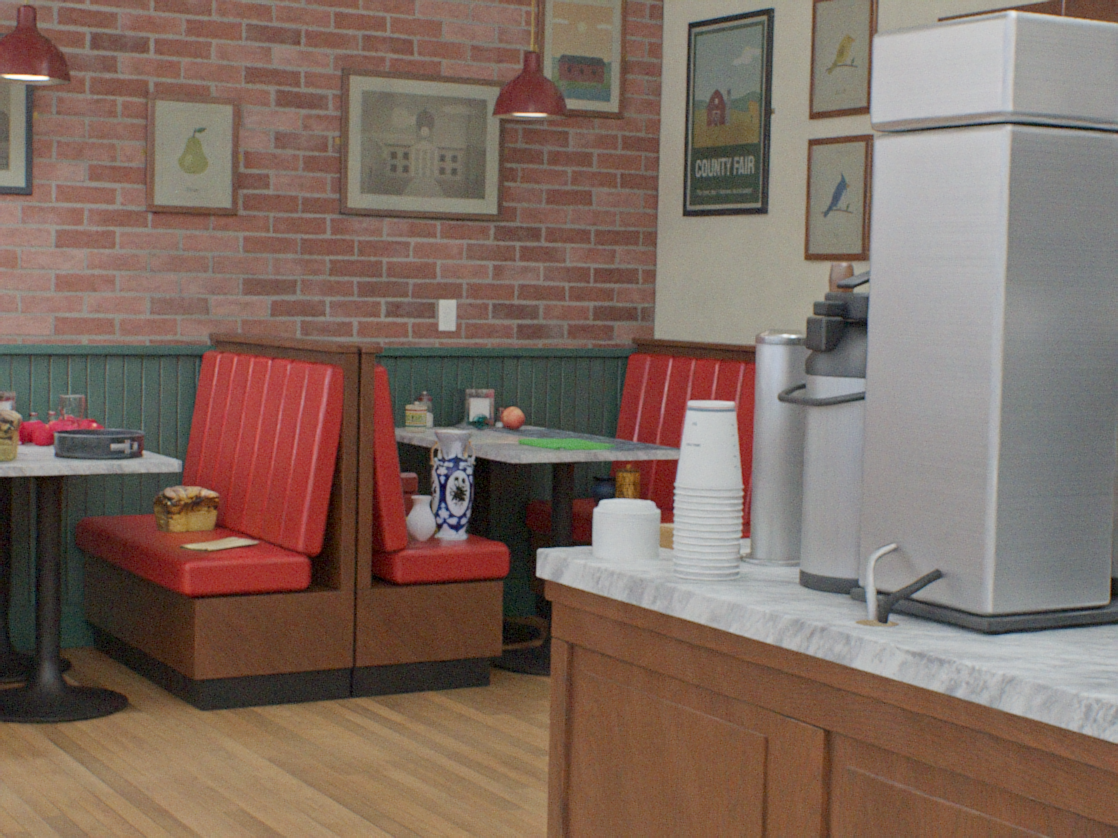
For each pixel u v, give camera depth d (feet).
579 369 25.527
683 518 8.350
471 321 24.762
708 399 23.962
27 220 21.935
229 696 19.442
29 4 21.784
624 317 25.857
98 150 22.272
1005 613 7.151
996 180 7.028
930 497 7.356
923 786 6.926
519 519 25.237
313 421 19.785
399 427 24.313
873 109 7.596
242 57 23.038
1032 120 7.043
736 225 24.445
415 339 24.396
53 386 22.161
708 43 24.854
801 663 7.412
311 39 23.440
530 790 16.607
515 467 25.161
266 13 23.144
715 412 8.305
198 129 22.778
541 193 25.122
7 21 21.684
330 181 23.690
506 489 25.114
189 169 22.758
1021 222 7.049
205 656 19.221
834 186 22.656
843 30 22.481
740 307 24.389
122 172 22.431
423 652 20.393
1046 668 6.528
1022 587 7.172
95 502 22.489
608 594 8.599
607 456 21.413
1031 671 6.469
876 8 21.984
